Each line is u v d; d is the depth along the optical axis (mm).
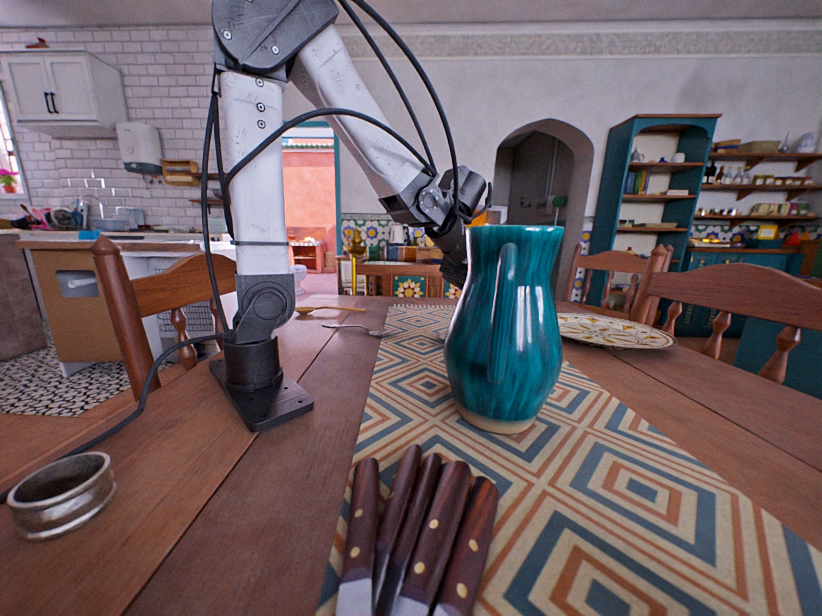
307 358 466
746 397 371
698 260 2755
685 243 2777
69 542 182
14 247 2169
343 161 3076
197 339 351
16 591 157
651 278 743
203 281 589
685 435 295
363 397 355
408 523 181
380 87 2903
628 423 310
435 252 1358
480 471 242
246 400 325
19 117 2823
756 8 2516
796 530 199
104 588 159
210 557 175
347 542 173
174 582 163
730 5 2489
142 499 213
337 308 749
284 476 236
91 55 2708
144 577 164
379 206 3161
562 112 2875
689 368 454
